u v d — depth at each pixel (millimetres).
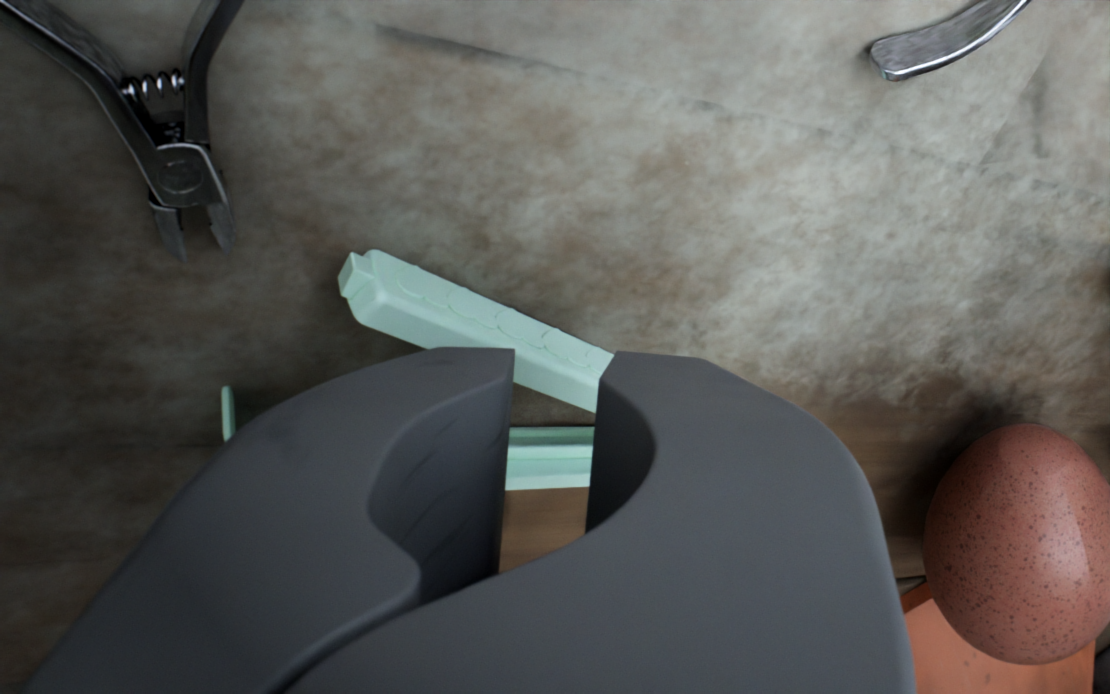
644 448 123
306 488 97
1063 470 278
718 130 205
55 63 144
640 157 200
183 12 148
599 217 203
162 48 149
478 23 171
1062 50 239
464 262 195
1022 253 275
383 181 177
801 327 250
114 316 169
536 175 191
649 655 80
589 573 90
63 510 184
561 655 79
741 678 79
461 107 176
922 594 353
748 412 131
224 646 76
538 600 85
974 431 316
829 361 262
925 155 237
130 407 179
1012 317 290
